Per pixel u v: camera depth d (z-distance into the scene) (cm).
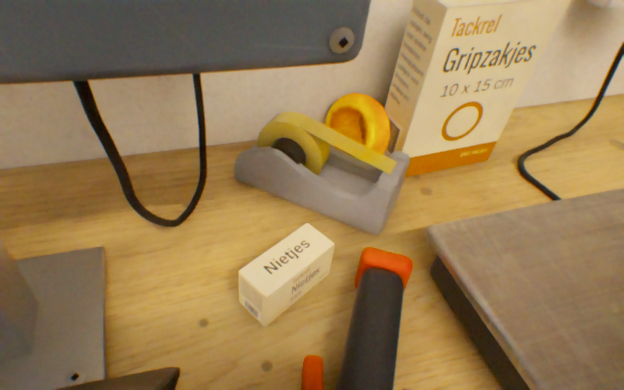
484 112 42.4
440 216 41.3
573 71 56.1
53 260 33.2
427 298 34.5
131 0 10.5
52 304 30.6
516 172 47.2
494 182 45.7
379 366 25.3
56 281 31.9
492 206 43.0
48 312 30.2
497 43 36.9
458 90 39.0
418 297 34.5
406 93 39.4
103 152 42.6
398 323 28.3
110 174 41.2
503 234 32.4
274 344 30.6
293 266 30.7
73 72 11.3
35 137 39.5
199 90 34.6
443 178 45.4
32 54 10.7
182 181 41.4
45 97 37.4
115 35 10.9
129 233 36.4
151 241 36.0
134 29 11.0
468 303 30.8
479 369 30.7
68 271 32.6
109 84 38.3
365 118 41.3
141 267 34.1
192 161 43.6
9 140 39.0
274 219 39.0
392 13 42.2
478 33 35.4
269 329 31.3
